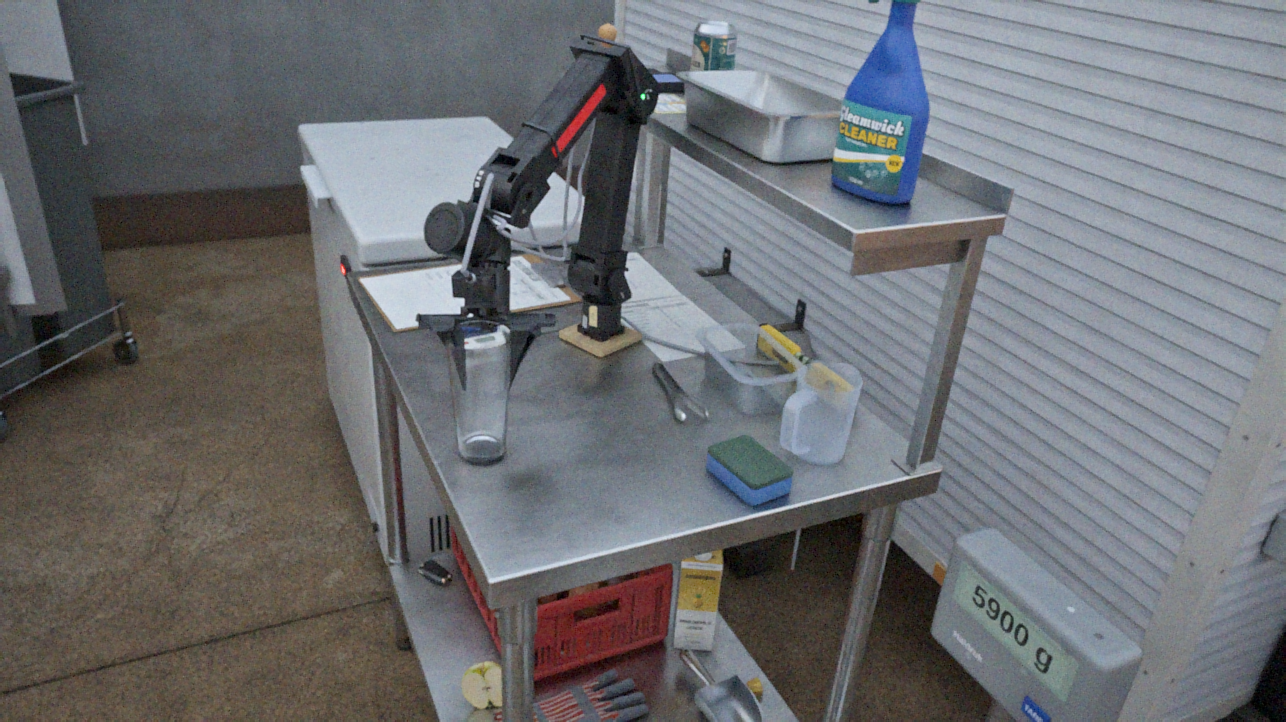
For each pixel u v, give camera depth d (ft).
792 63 6.581
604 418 4.105
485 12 13.189
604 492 3.618
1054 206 4.735
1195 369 4.174
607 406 4.198
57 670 6.181
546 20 13.609
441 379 4.315
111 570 7.050
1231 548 4.218
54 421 8.767
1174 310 4.223
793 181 3.603
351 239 6.066
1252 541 4.307
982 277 5.257
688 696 5.325
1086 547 4.873
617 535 3.390
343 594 6.987
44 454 8.296
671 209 8.625
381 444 5.747
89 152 11.866
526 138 3.854
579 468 3.751
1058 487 4.981
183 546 7.342
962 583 3.515
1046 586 3.296
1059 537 5.026
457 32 13.147
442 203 3.621
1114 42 4.296
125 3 11.326
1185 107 4.036
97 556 7.176
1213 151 3.954
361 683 6.252
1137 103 4.237
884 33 3.264
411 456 6.664
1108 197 4.445
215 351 10.170
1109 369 4.588
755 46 6.971
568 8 13.669
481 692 5.117
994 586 3.365
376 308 4.939
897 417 6.121
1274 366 3.844
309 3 12.184
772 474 3.616
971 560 3.455
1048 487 5.043
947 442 5.714
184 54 11.833
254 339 10.475
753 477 3.590
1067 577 5.018
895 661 6.753
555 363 4.527
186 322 10.732
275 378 9.742
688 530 3.445
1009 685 3.371
